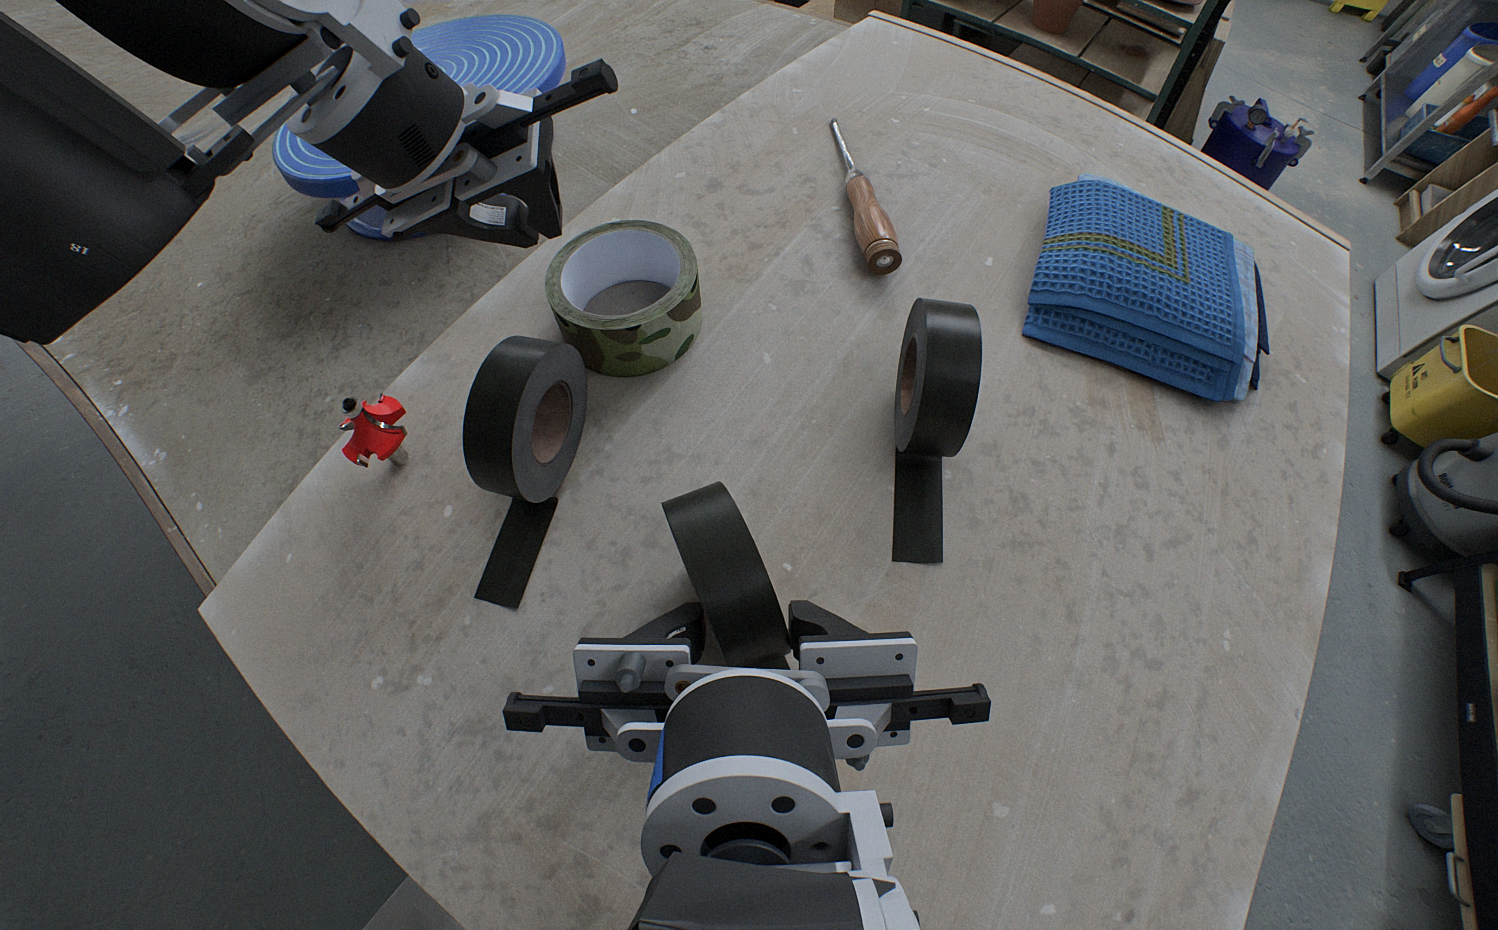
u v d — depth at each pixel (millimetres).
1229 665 332
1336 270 520
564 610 344
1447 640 1230
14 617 1156
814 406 411
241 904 917
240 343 453
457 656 328
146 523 1285
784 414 407
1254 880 270
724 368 423
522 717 206
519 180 242
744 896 105
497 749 305
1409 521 1300
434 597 343
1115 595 355
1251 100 2529
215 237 525
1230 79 2626
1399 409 1440
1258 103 1719
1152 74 1449
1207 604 351
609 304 447
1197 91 1851
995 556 366
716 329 438
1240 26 3064
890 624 346
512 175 237
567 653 332
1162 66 1489
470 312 443
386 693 314
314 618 331
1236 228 534
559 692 322
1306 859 1004
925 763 310
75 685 1088
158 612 1177
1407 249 2019
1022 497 384
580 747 309
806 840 148
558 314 378
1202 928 260
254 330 460
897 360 430
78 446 1389
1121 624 346
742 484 383
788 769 148
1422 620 1255
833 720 200
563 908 267
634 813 294
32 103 117
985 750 313
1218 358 407
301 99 159
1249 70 2724
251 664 312
